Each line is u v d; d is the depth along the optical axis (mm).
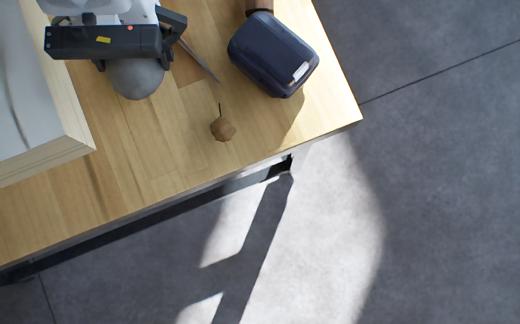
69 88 679
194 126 694
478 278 1407
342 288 1405
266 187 1442
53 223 678
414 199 1435
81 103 699
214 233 1426
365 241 1421
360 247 1419
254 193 1439
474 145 1455
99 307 1401
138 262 1416
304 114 695
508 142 1455
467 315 1394
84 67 705
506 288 1403
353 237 1423
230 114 696
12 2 607
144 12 570
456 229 1424
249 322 1394
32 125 588
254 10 690
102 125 695
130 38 543
